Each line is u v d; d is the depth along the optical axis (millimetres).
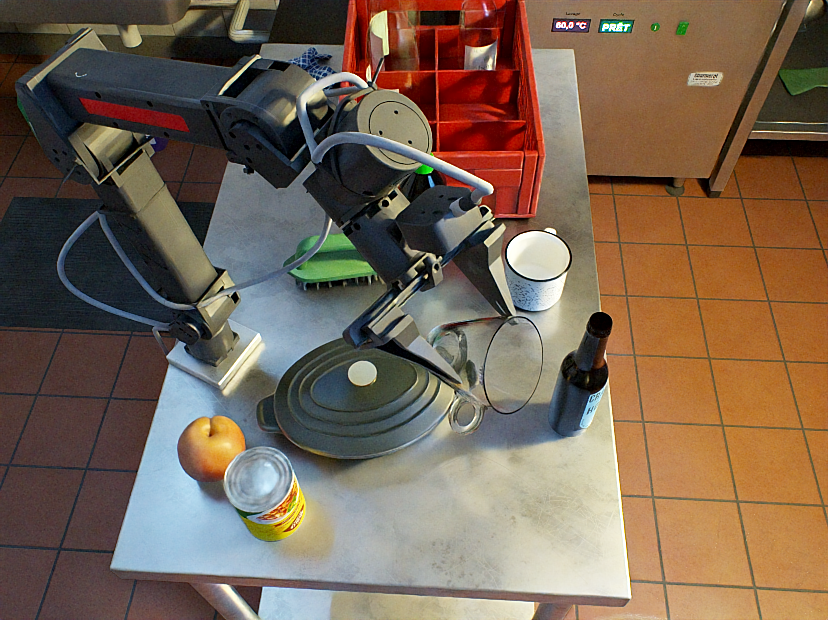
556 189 1182
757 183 2358
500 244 608
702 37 1822
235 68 570
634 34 1826
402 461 920
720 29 1801
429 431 893
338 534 869
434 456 923
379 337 552
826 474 1794
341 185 540
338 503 890
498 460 918
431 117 1264
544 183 1191
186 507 891
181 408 969
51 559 1714
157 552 861
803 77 2212
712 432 1864
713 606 1625
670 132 2072
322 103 568
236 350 999
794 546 1696
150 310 2113
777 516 1737
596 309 1046
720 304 2090
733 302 2093
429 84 1249
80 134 680
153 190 766
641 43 1846
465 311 1049
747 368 1969
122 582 1681
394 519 877
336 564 849
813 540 1703
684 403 1913
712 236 2235
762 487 1779
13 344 2062
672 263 2178
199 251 847
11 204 2370
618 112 2026
